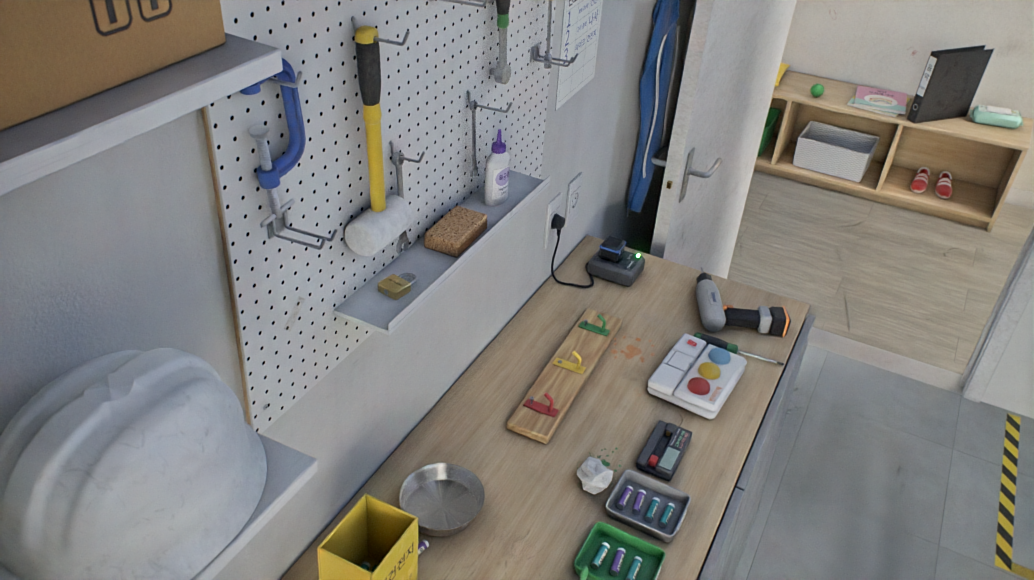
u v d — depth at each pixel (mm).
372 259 1393
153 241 1006
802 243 4113
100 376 832
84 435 776
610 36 2127
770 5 2620
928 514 2842
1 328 874
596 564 1531
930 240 4202
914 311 3728
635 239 2954
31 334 905
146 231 992
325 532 1571
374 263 1402
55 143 548
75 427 775
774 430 2128
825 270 3939
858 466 2984
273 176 1070
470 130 1560
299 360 1297
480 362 1964
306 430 1425
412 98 1353
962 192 4459
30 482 756
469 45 1464
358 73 1181
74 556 772
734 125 2737
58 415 784
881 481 2938
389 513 1442
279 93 1078
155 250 1012
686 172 2395
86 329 963
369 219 1277
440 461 1719
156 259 1018
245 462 889
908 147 4597
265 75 688
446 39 1392
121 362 852
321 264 1269
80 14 573
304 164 1163
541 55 1712
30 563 780
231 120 1020
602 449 1773
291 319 1246
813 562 2655
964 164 4522
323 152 1192
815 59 4613
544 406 1830
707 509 1669
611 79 2231
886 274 3943
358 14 1171
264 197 1112
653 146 2547
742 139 2908
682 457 1771
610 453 1766
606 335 2037
